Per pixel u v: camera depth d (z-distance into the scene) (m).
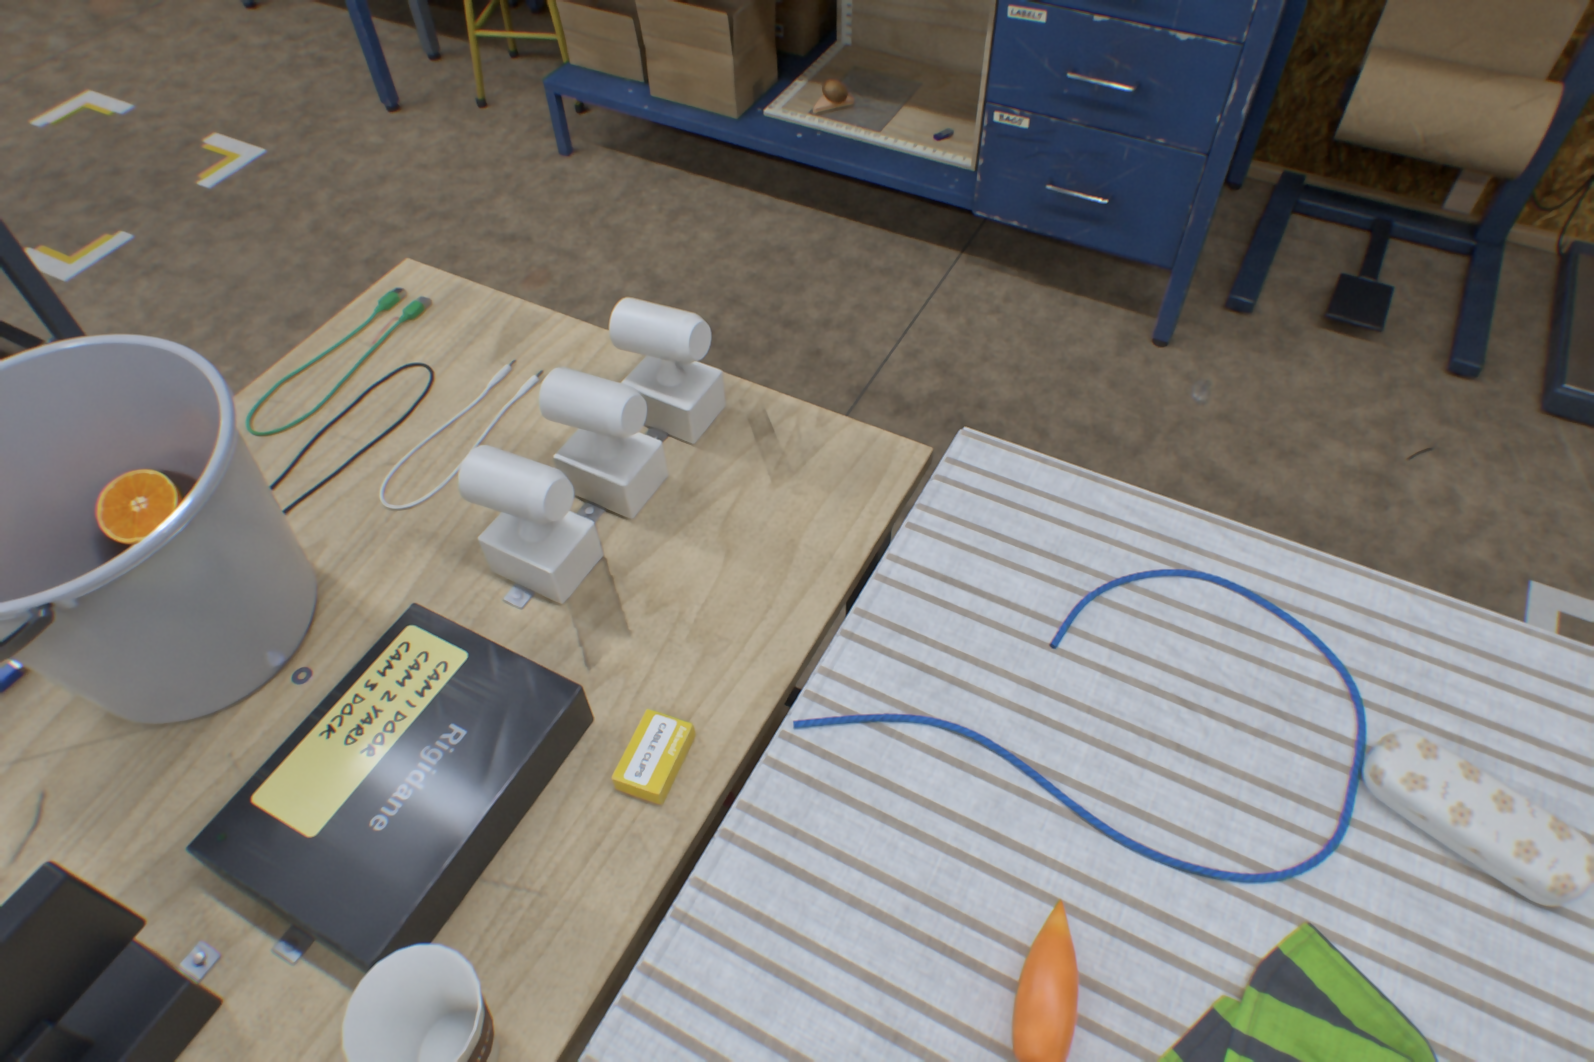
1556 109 2.209
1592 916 0.749
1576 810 0.800
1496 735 0.841
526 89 3.126
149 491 0.950
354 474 1.107
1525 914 0.751
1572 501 2.024
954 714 0.864
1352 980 0.723
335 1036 0.754
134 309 2.496
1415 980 0.724
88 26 3.453
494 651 0.891
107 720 0.924
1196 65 1.866
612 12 2.776
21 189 2.838
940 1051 0.702
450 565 1.027
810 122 2.534
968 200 2.347
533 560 0.959
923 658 0.899
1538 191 2.461
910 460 1.103
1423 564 1.935
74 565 0.961
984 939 0.748
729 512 1.062
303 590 0.953
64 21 3.480
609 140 2.934
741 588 1.001
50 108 3.114
